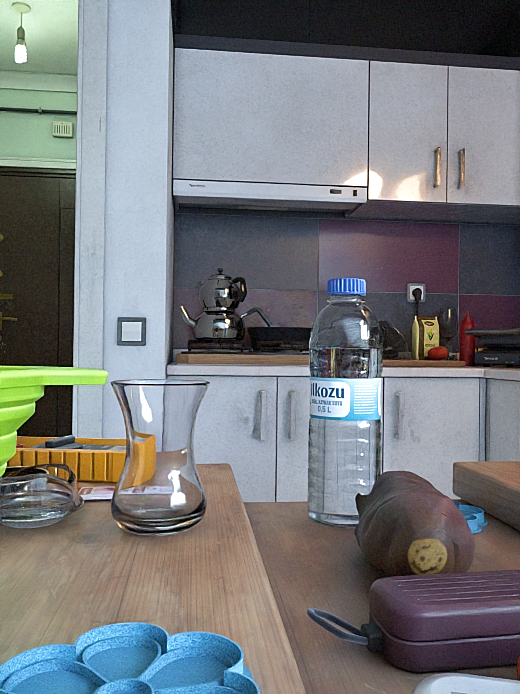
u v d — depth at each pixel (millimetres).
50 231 3915
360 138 2312
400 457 2045
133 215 1844
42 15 3175
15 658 204
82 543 356
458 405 2068
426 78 2342
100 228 1820
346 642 315
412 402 2050
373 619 309
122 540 362
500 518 539
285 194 2282
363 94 2314
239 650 211
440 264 2679
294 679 212
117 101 1841
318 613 301
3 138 3883
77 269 1808
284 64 2282
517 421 1878
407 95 2333
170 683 202
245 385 1989
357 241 2639
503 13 2714
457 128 2354
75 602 273
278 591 380
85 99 1817
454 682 230
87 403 1813
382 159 2321
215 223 2572
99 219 1820
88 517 410
